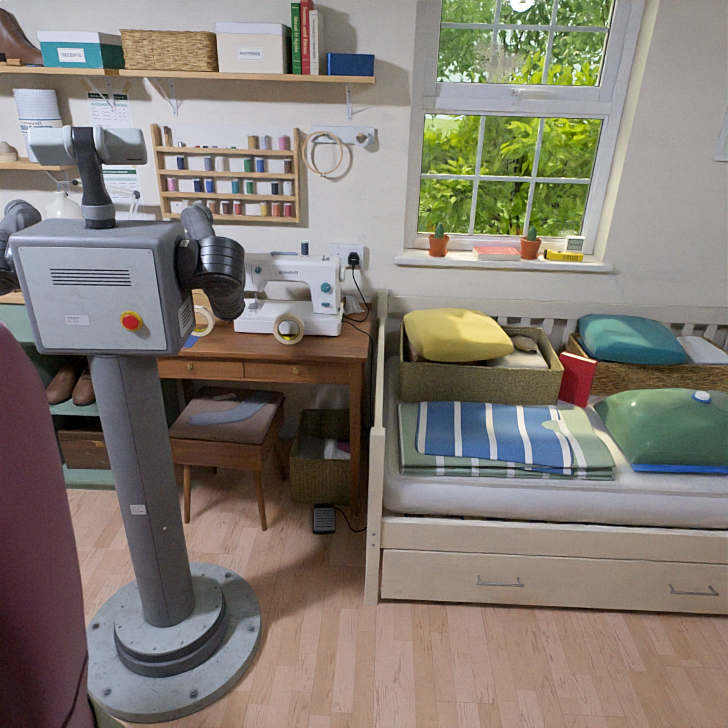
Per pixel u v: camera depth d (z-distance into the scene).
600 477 1.727
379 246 2.351
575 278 2.384
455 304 2.398
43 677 0.304
